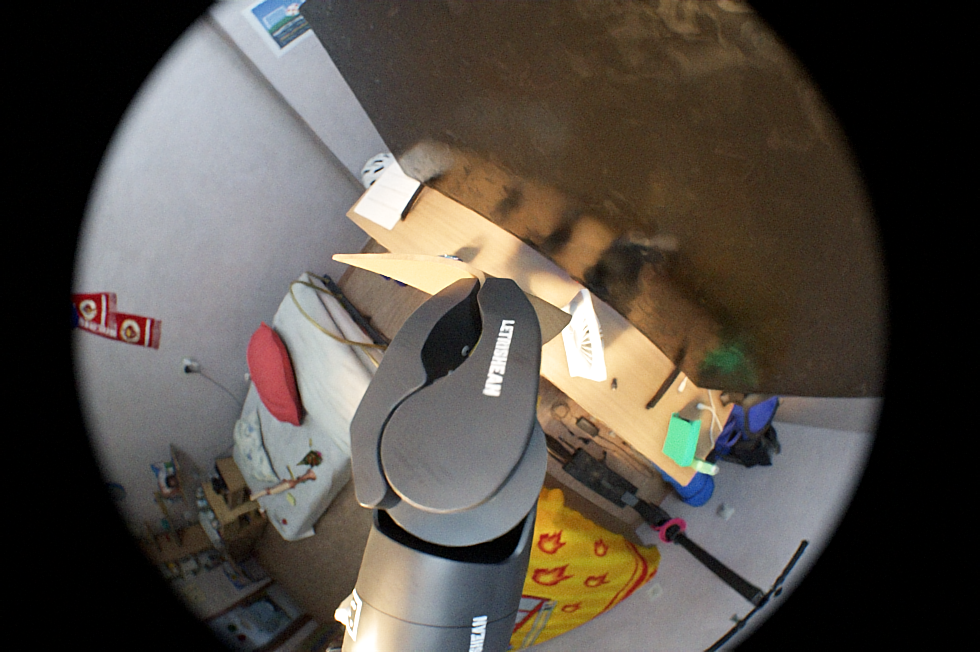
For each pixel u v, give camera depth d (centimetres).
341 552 115.2
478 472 5.6
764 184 6.2
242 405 107.5
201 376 68.0
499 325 9.6
